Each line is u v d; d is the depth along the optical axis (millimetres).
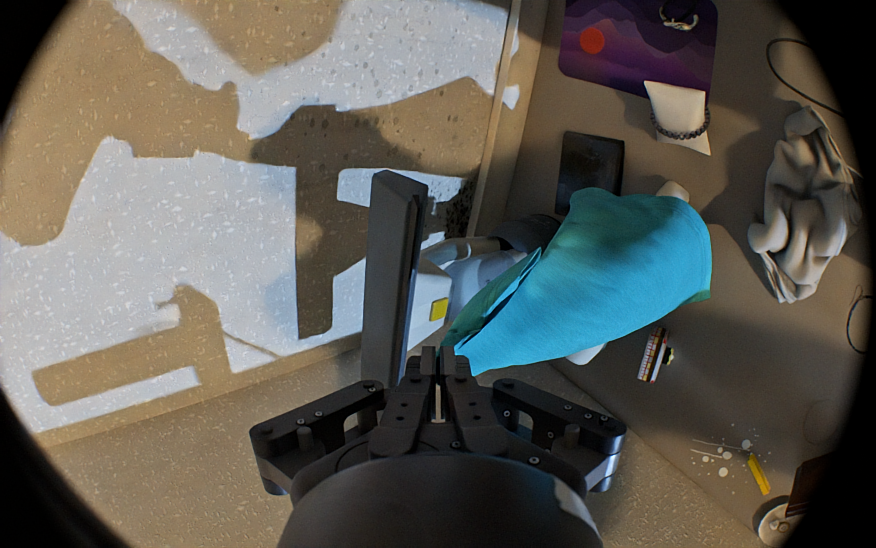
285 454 121
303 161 405
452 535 51
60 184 240
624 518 402
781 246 274
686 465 447
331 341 571
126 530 282
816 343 279
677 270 294
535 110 538
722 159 347
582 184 491
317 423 131
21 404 270
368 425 154
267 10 291
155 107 275
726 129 331
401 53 403
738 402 376
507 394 148
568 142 495
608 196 339
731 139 330
